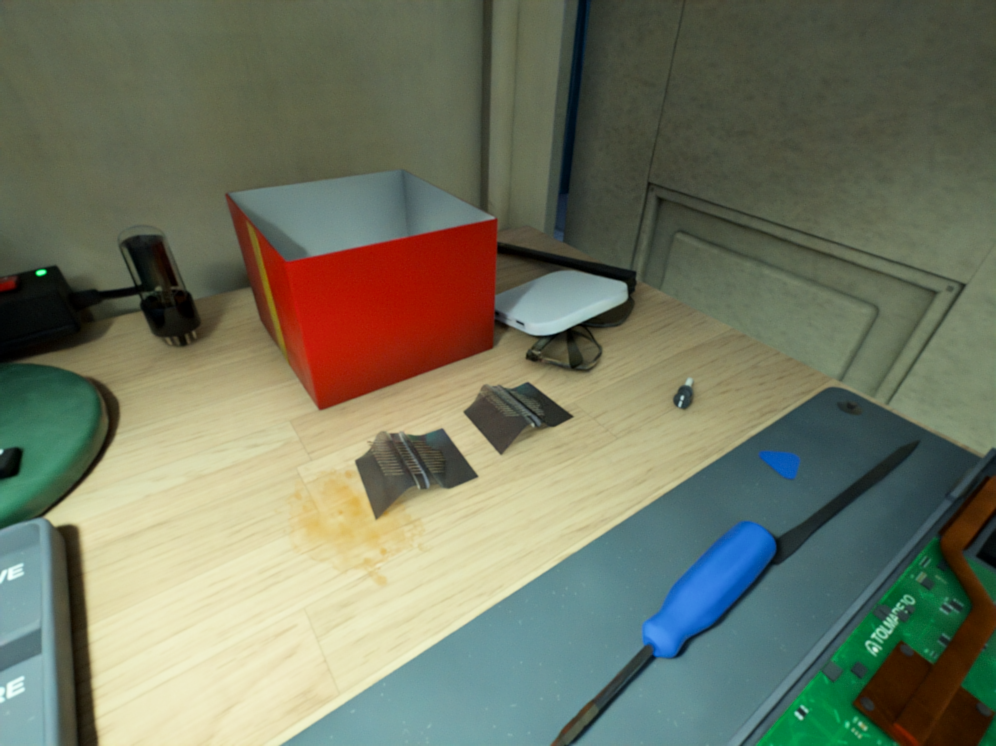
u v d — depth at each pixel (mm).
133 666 189
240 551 230
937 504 264
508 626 204
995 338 343
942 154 334
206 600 211
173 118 374
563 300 379
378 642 200
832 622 211
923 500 266
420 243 290
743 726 167
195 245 425
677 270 539
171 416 301
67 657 183
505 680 188
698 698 185
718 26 420
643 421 312
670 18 450
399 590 217
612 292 373
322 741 171
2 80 316
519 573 226
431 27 445
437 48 457
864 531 248
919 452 295
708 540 241
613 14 493
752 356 375
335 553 231
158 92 361
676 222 528
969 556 228
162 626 202
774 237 452
